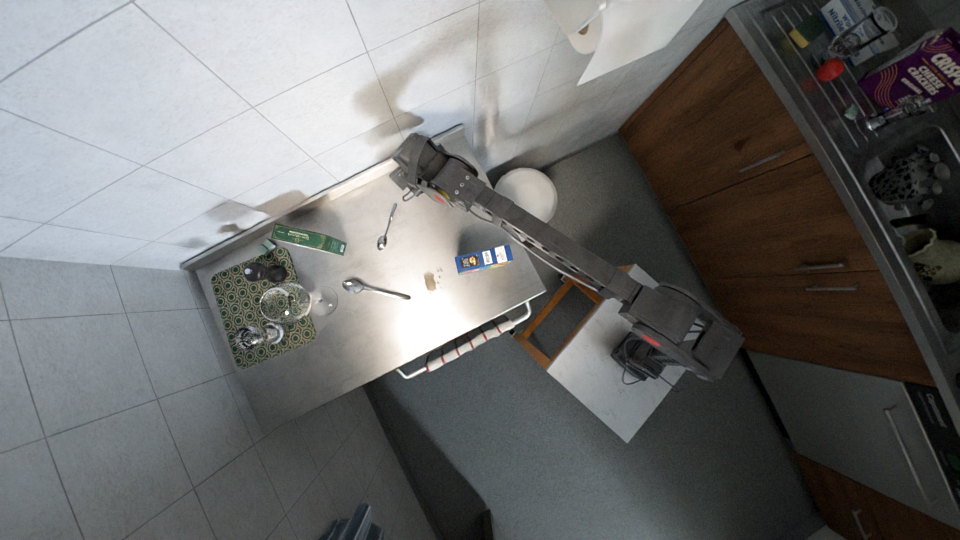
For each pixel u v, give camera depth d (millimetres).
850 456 1204
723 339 437
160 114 405
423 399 1648
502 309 837
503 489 1601
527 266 849
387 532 1153
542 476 1608
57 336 497
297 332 826
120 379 567
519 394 1652
